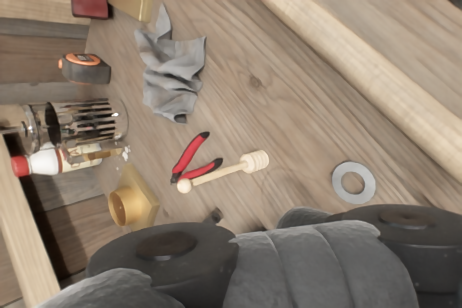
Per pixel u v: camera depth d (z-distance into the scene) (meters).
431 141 0.188
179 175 0.432
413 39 0.208
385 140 0.233
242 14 0.306
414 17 0.205
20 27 0.598
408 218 0.053
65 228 0.643
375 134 0.237
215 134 0.367
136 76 0.471
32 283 0.497
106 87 0.551
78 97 0.655
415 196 0.225
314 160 0.279
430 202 0.219
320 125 0.268
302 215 0.104
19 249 0.519
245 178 0.345
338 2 0.238
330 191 0.273
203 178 0.262
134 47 0.460
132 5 0.415
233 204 0.368
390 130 0.229
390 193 0.237
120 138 0.528
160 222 0.502
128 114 0.512
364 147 0.245
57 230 0.633
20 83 0.694
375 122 0.235
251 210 0.348
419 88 0.194
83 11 0.448
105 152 0.472
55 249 0.608
